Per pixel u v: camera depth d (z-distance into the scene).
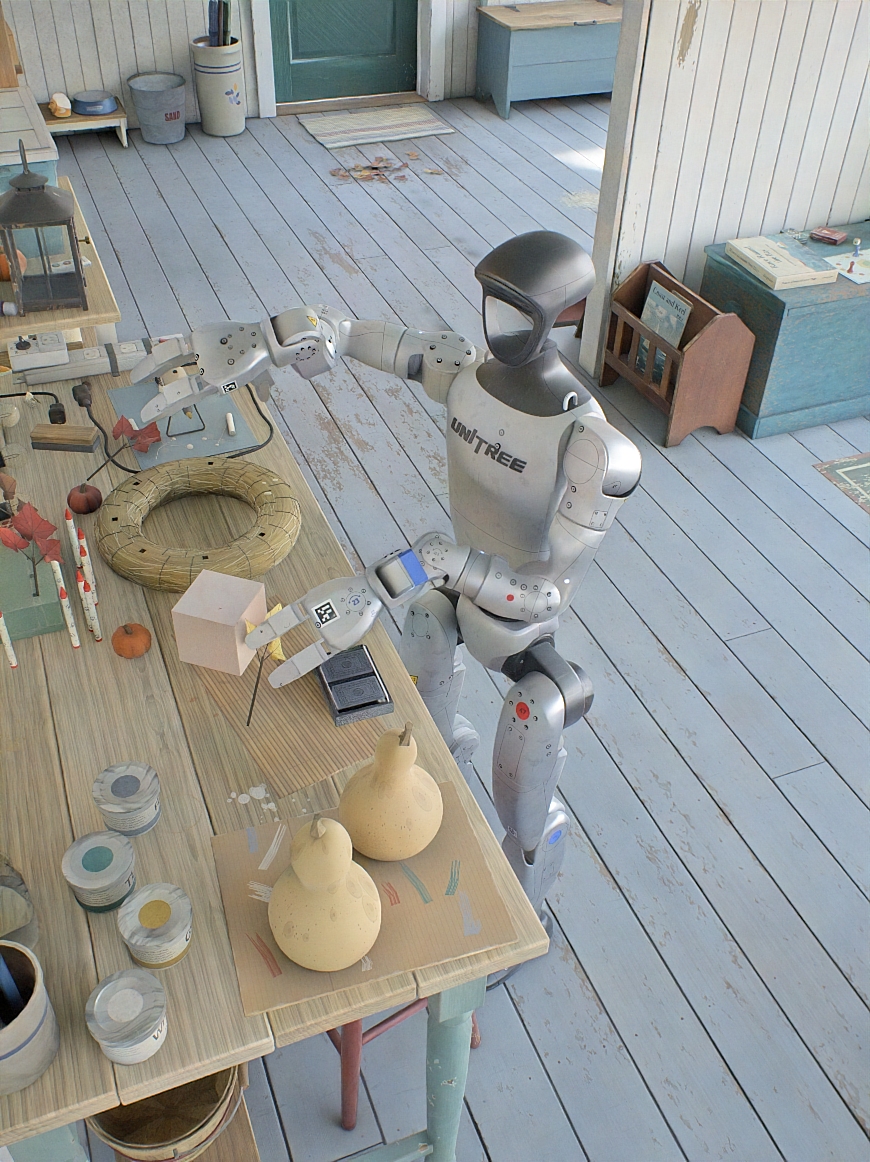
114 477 1.827
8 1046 0.983
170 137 5.349
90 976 1.130
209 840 1.265
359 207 4.782
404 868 1.236
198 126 5.579
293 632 1.537
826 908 2.087
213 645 1.445
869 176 3.568
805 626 2.712
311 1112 1.771
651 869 2.147
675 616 2.731
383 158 5.257
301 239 4.497
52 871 1.228
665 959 1.996
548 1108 1.784
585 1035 1.881
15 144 2.276
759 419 3.333
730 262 3.281
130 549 1.599
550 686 1.544
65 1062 1.060
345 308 4.017
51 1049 1.046
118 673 1.471
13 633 1.506
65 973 1.132
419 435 3.356
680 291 3.265
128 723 1.402
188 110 5.567
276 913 1.108
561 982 1.957
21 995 1.083
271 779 1.332
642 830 2.220
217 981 1.129
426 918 1.187
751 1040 1.881
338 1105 1.780
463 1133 1.750
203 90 5.324
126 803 1.236
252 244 4.447
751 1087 1.818
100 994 1.056
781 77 3.219
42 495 1.783
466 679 2.543
